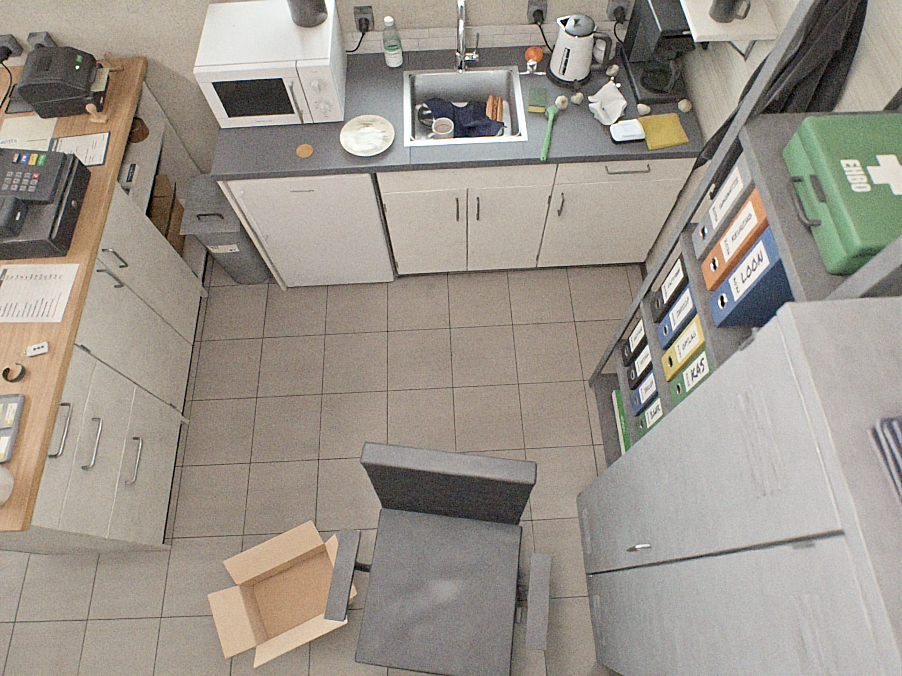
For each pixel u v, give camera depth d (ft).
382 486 5.145
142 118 8.115
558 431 8.314
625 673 5.505
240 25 6.470
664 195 7.570
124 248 6.866
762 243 3.754
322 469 8.127
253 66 6.185
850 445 2.267
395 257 8.626
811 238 3.386
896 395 2.352
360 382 8.678
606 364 8.745
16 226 5.664
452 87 7.520
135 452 6.874
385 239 8.217
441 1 6.954
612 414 8.071
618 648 5.729
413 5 6.983
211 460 8.199
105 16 6.858
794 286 3.308
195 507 7.921
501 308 9.179
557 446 8.221
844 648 2.237
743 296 4.050
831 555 2.303
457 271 9.484
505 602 5.810
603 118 6.816
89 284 6.152
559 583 7.448
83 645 7.192
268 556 7.018
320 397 8.584
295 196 7.185
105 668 7.079
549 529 7.738
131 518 6.702
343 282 9.189
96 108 6.813
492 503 5.178
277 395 8.607
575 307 9.168
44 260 6.005
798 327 2.492
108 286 6.501
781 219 3.447
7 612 7.361
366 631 5.713
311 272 8.860
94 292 6.234
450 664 5.578
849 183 3.170
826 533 2.380
